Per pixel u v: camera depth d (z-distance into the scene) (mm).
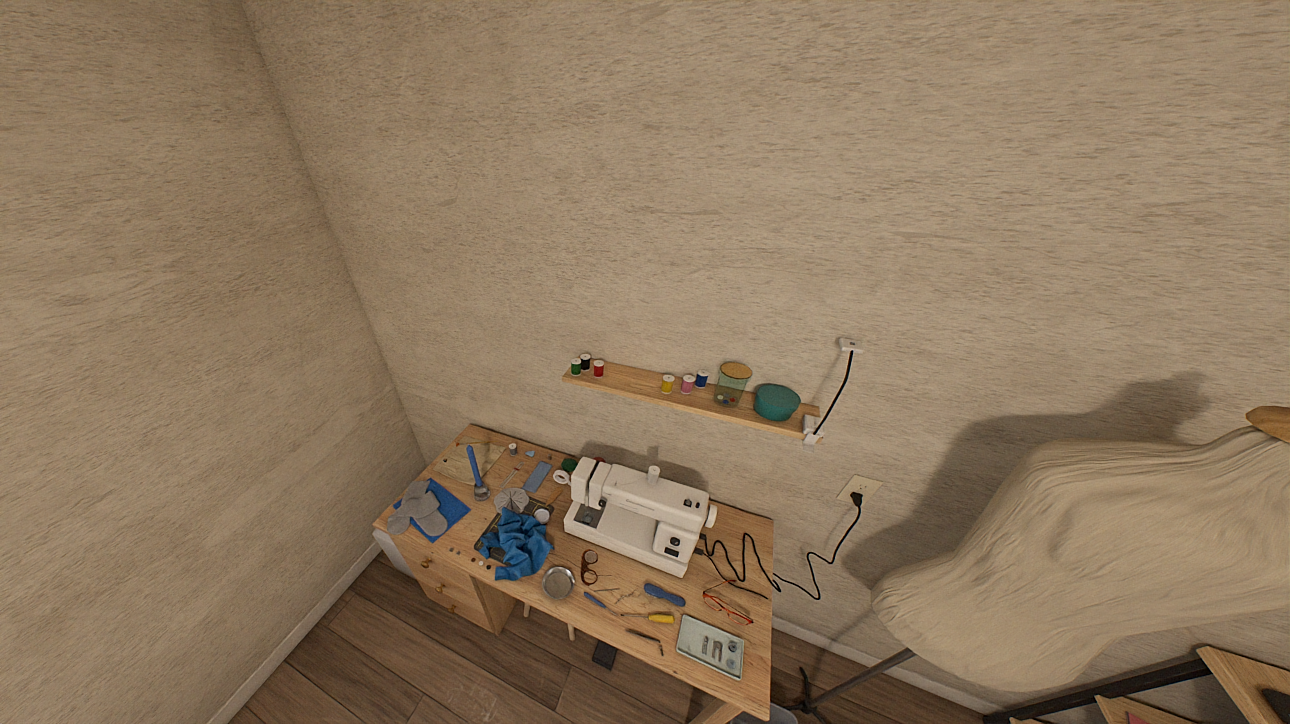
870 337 819
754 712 860
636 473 1068
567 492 1373
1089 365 692
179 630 1228
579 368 1097
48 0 716
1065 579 588
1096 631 622
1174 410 679
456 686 1533
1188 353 628
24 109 725
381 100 966
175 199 954
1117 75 500
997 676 744
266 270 1186
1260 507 451
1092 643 649
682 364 1062
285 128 1130
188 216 985
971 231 652
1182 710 1046
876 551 1171
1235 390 630
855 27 571
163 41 864
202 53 927
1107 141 536
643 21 667
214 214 1033
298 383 1379
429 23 812
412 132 984
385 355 1690
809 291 816
